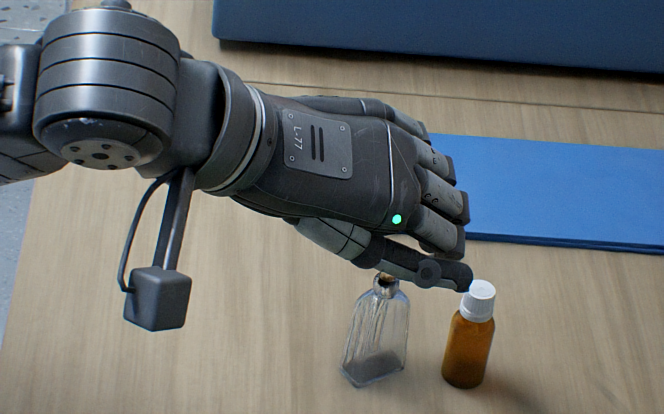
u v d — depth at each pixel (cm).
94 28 72.1
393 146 82.7
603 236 114.2
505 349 104.7
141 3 133.6
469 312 97.7
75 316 102.6
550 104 128.6
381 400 99.7
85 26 72.3
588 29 128.3
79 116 71.3
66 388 97.5
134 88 71.6
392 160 82.3
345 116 82.8
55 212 110.7
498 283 109.9
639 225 115.7
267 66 128.2
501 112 126.7
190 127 75.6
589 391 102.4
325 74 128.2
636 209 117.2
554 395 101.8
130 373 99.1
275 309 105.3
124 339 101.4
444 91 128.2
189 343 101.8
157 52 73.0
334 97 83.8
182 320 72.7
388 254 83.1
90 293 104.5
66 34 72.5
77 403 96.6
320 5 126.2
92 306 103.5
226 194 79.0
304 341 103.1
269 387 99.5
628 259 113.7
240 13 126.5
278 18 126.9
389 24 127.5
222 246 109.8
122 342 101.2
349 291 107.5
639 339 107.0
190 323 103.3
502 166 119.6
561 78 131.7
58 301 103.5
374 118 83.6
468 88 128.9
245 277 107.5
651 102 130.3
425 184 83.8
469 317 97.8
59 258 106.9
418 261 83.8
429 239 84.0
